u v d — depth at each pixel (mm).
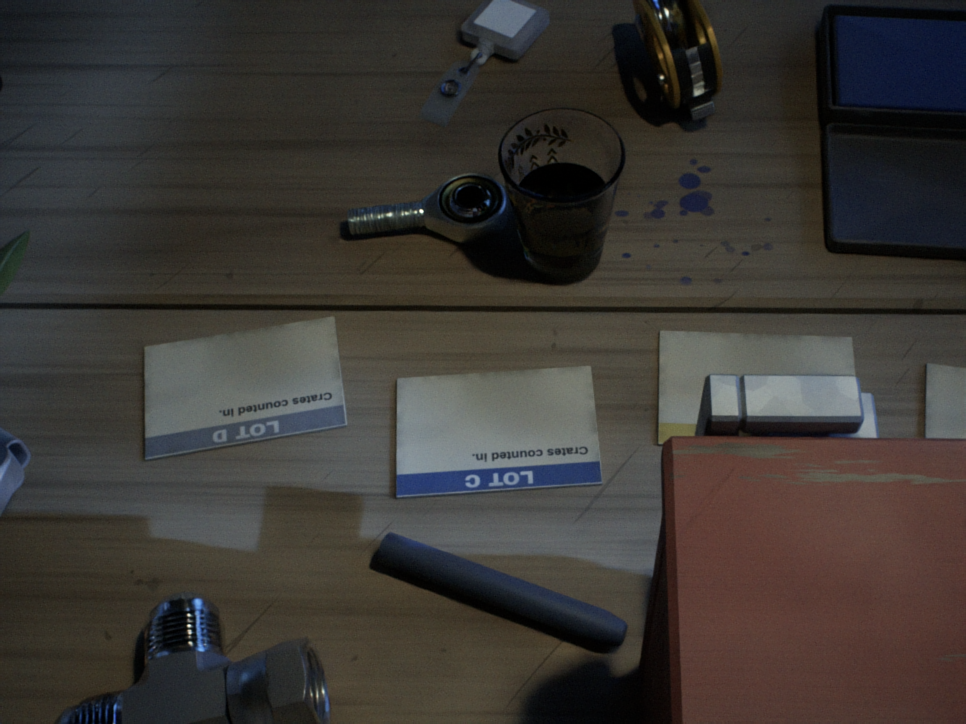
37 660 389
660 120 513
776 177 495
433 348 452
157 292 468
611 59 534
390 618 394
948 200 483
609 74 529
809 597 230
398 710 378
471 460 423
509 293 465
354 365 448
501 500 417
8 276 470
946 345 449
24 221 489
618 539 408
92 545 410
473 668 385
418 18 551
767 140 506
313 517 415
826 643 225
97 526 414
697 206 487
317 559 406
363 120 517
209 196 495
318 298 467
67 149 510
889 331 452
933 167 492
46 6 560
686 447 249
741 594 231
